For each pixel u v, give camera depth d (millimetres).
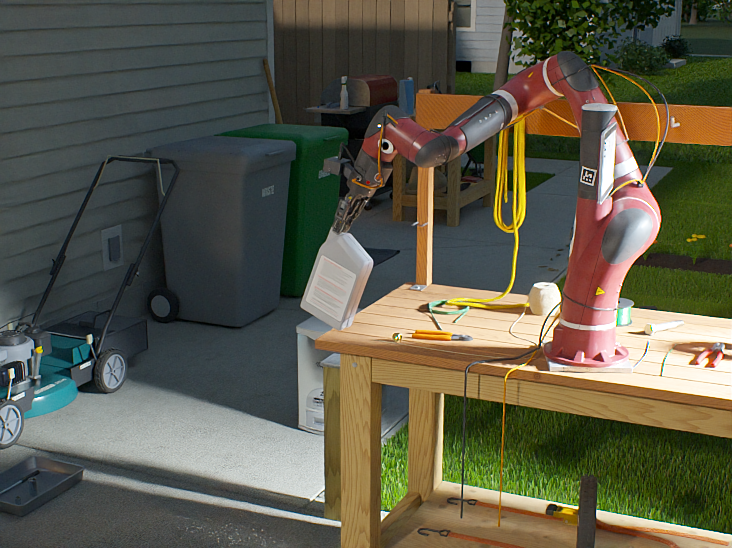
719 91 20745
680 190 9930
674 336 2793
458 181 8317
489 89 20905
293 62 10642
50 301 5251
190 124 6227
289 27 10571
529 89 2700
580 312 2519
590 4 11354
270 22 6923
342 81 8521
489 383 2645
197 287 5761
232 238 5578
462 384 2676
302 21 10503
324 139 6164
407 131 2537
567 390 2564
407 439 4325
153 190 5943
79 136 5315
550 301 2950
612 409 2528
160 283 6112
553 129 2974
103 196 5546
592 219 2485
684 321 2924
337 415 3539
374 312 3001
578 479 3964
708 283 6662
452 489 3353
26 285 5079
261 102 6945
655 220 2505
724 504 3705
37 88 5001
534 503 3259
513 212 3017
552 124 2972
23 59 4897
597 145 2443
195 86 6229
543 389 2589
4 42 4768
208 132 6401
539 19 11415
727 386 2429
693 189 10029
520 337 2782
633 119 2877
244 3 6629
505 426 4459
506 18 14601
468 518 3164
